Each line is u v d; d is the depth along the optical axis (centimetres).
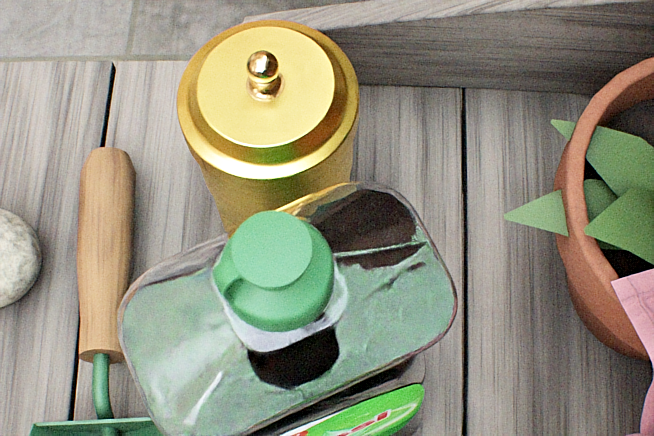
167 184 54.9
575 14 48.1
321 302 26.2
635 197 41.4
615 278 39.7
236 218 47.6
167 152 55.5
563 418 50.5
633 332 40.6
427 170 55.0
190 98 41.3
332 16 50.9
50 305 52.7
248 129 40.1
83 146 55.7
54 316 52.6
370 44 52.1
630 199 41.1
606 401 50.7
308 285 25.9
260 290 25.7
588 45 50.9
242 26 42.8
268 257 24.8
